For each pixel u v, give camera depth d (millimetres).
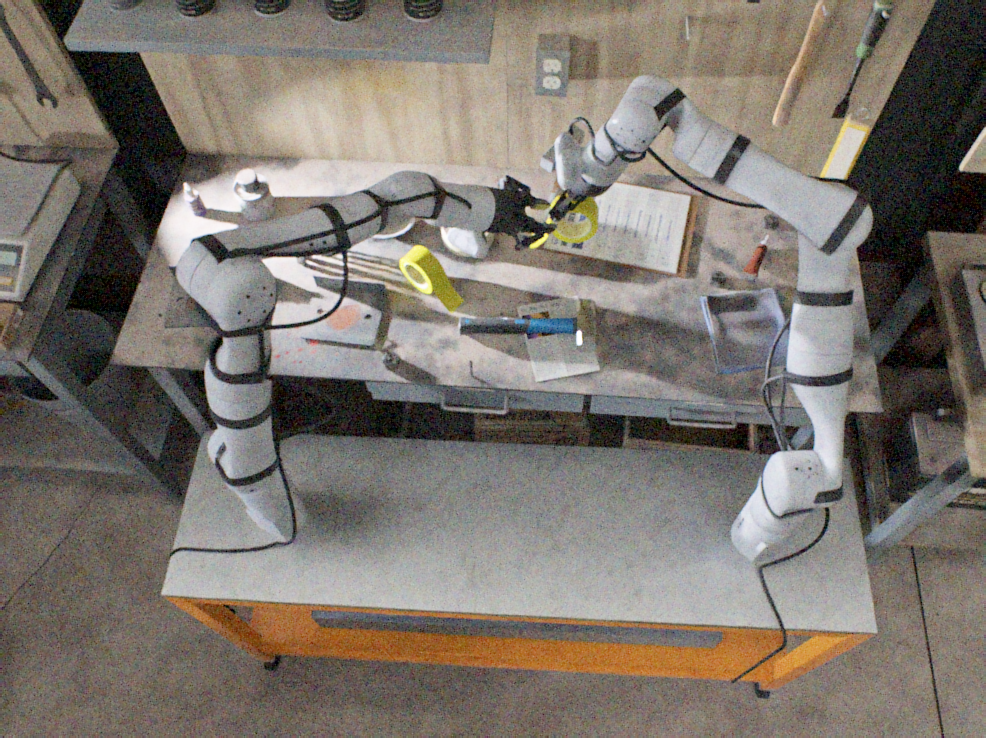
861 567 1516
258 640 1969
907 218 2202
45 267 1710
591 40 1515
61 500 2413
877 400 1514
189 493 1618
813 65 1520
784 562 1524
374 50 1310
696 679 2128
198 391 1838
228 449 1235
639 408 1661
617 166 1246
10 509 2402
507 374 1558
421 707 2108
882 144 1958
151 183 2356
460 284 1665
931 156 2018
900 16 1415
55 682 2156
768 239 1706
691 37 1490
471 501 1597
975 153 1677
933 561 2268
